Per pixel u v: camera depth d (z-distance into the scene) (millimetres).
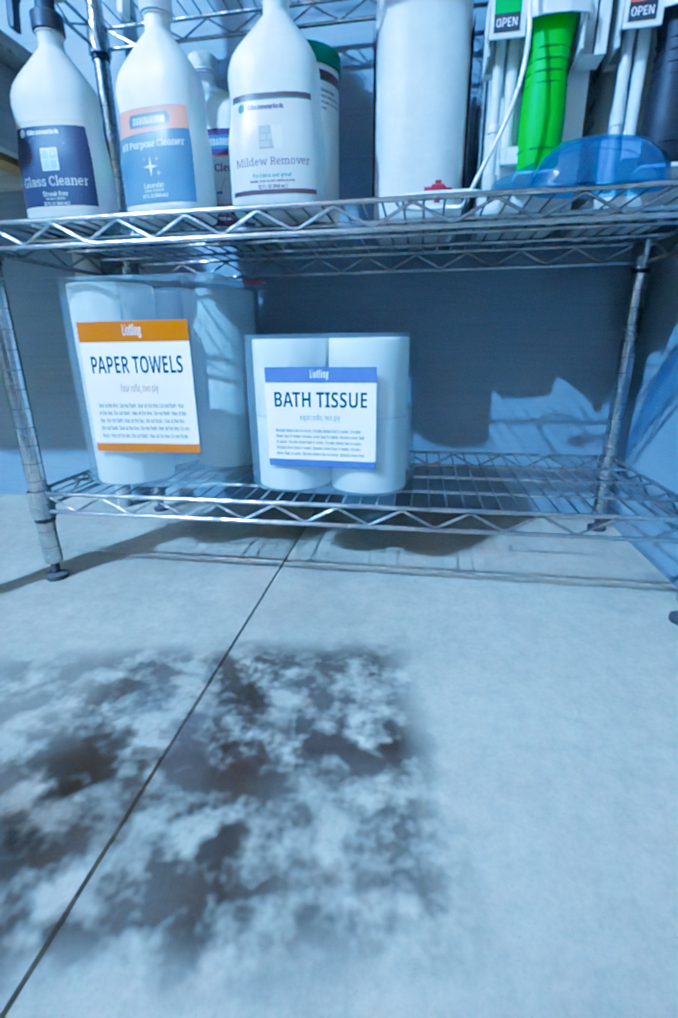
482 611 639
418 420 958
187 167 561
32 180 596
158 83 538
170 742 437
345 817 364
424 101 569
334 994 265
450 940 288
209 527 945
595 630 594
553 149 524
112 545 866
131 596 689
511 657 546
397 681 510
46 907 308
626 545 837
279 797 380
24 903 310
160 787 391
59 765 412
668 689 493
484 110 592
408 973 274
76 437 1094
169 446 683
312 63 519
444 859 334
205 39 767
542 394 905
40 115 574
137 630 607
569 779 393
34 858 337
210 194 589
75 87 568
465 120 594
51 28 562
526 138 526
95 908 307
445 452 915
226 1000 263
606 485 871
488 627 604
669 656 544
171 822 362
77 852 341
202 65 648
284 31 509
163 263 887
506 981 269
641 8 474
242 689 500
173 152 556
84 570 771
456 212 620
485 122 588
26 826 360
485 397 923
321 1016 256
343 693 493
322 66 622
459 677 515
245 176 549
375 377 599
